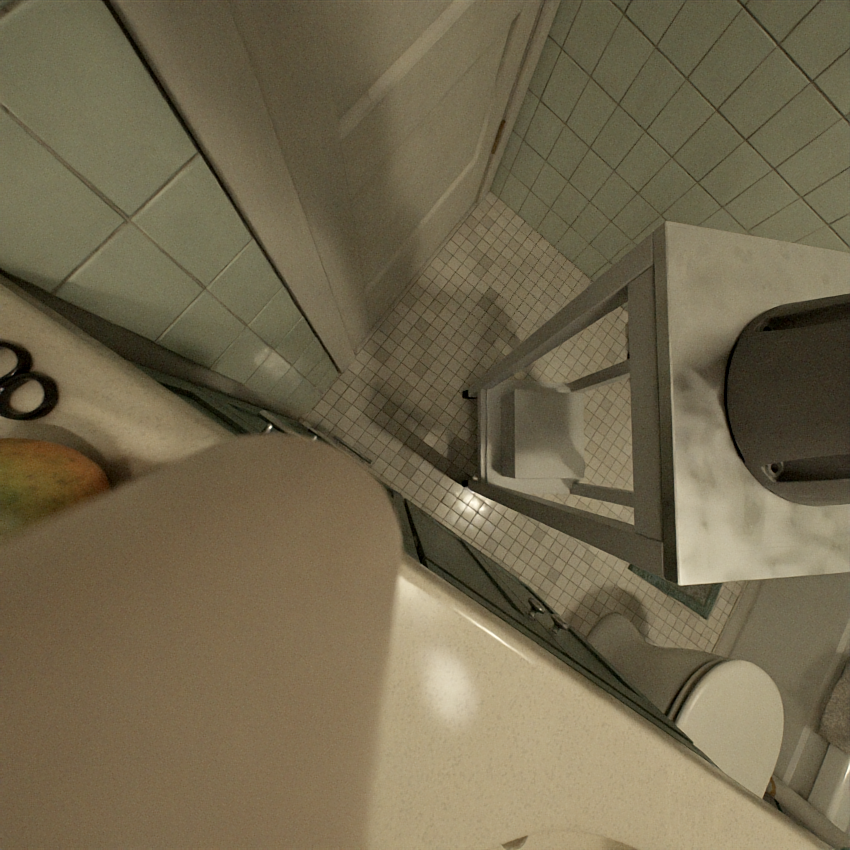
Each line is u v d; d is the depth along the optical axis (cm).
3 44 16.7
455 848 22.5
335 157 43.2
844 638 99.1
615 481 121.5
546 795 23.9
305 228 44.3
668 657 87.1
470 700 23.3
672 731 44.0
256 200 34.7
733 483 29.6
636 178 87.9
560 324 48.4
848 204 68.5
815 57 56.6
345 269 65.3
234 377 54.0
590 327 123.5
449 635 23.2
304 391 86.9
